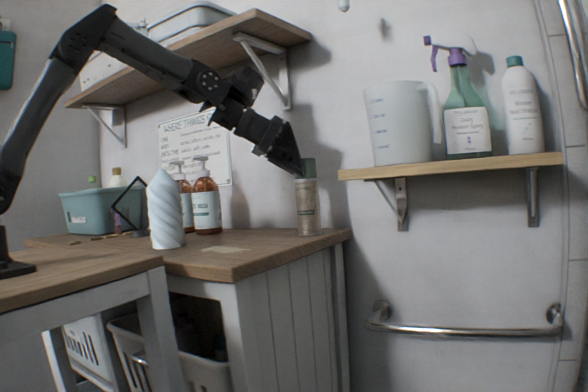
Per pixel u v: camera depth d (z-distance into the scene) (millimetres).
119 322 839
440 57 710
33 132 505
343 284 833
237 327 563
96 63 1076
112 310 846
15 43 1039
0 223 1053
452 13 685
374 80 793
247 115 742
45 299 379
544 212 619
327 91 857
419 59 735
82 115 1344
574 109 564
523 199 642
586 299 560
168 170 1166
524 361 640
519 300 650
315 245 723
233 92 757
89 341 892
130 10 1267
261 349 615
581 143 562
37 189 1181
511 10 616
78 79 1325
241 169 1007
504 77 578
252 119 747
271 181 957
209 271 562
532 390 626
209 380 625
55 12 1217
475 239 699
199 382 643
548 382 607
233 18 728
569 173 580
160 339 548
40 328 367
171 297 1001
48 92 518
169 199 749
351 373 867
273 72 933
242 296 570
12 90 1095
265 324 628
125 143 1285
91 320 845
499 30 636
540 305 625
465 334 617
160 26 894
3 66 1003
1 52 991
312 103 880
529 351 635
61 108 1267
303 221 780
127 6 1279
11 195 478
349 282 858
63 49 517
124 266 503
